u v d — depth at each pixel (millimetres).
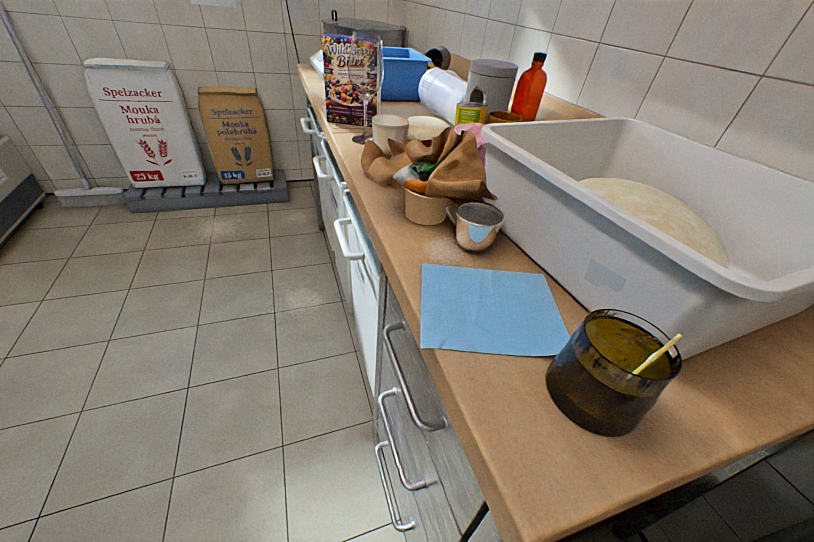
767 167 517
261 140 2104
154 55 1888
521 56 1213
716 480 732
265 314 1547
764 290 284
